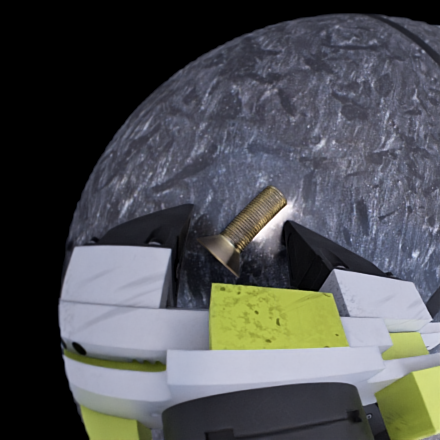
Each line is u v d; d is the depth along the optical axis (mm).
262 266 137
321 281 90
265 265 138
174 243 58
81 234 64
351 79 114
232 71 78
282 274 145
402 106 136
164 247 54
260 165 116
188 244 113
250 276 136
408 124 144
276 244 137
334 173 137
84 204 55
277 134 113
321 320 52
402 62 118
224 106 90
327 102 116
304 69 98
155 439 131
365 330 72
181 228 69
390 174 153
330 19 69
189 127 86
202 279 123
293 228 119
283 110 108
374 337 73
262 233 131
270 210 114
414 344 96
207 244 97
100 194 66
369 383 63
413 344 96
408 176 159
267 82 94
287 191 129
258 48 74
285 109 108
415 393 66
